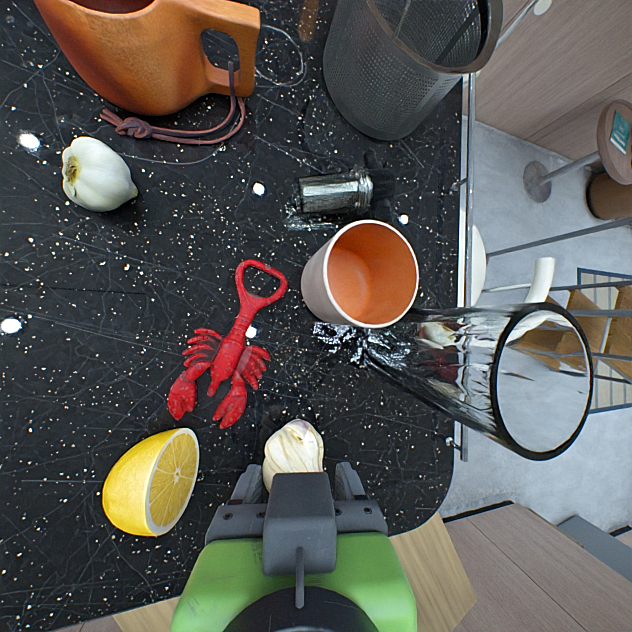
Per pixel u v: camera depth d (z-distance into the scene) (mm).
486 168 1706
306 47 239
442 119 292
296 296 229
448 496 1525
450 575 464
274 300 216
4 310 165
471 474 1589
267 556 94
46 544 168
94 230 181
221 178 211
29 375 168
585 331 1603
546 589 1108
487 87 1442
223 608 84
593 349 1627
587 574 1185
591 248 2083
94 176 150
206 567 97
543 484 1810
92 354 179
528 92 1460
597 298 2083
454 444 271
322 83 243
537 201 1859
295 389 227
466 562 1215
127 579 182
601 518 2029
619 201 1894
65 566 171
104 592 178
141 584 185
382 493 253
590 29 1140
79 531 174
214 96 211
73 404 175
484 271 665
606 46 1205
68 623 171
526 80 1390
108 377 182
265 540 94
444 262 288
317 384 234
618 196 1885
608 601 1071
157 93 169
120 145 188
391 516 256
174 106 184
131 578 183
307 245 234
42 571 167
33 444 167
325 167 242
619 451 2138
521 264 1795
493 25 202
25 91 171
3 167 166
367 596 89
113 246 185
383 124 239
